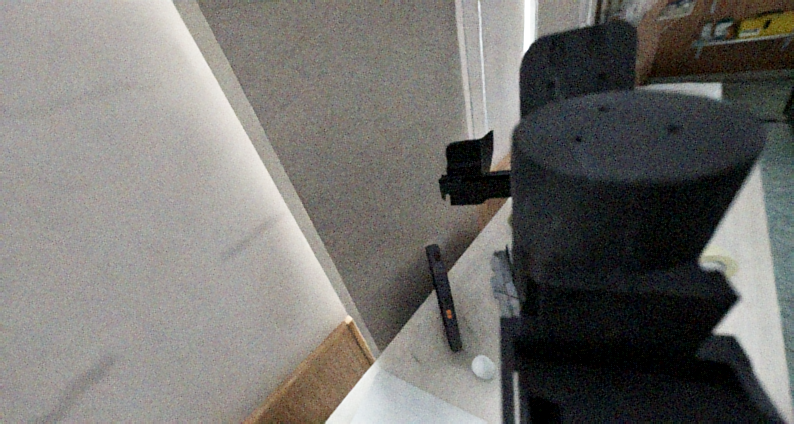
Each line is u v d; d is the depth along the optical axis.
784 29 2.500
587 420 0.077
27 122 0.182
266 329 0.345
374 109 0.359
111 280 0.230
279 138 0.280
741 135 0.069
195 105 0.244
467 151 0.226
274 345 0.358
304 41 0.275
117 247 0.228
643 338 0.091
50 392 0.218
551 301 0.091
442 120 0.471
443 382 0.351
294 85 0.278
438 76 0.438
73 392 0.228
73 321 0.219
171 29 0.222
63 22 0.184
